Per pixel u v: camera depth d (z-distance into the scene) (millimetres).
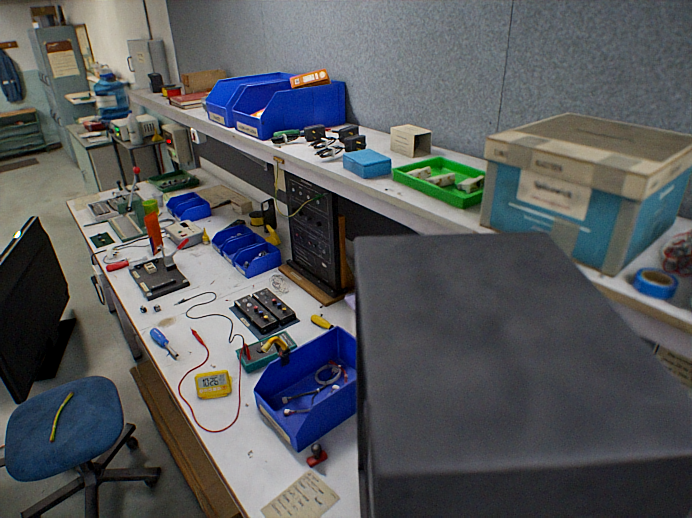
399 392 415
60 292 2813
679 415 375
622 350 451
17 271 2313
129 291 1739
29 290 2392
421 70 1288
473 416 387
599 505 374
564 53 952
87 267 3562
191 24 2467
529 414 386
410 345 472
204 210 2314
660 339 631
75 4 4846
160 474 1929
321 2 1534
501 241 668
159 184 2805
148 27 3041
